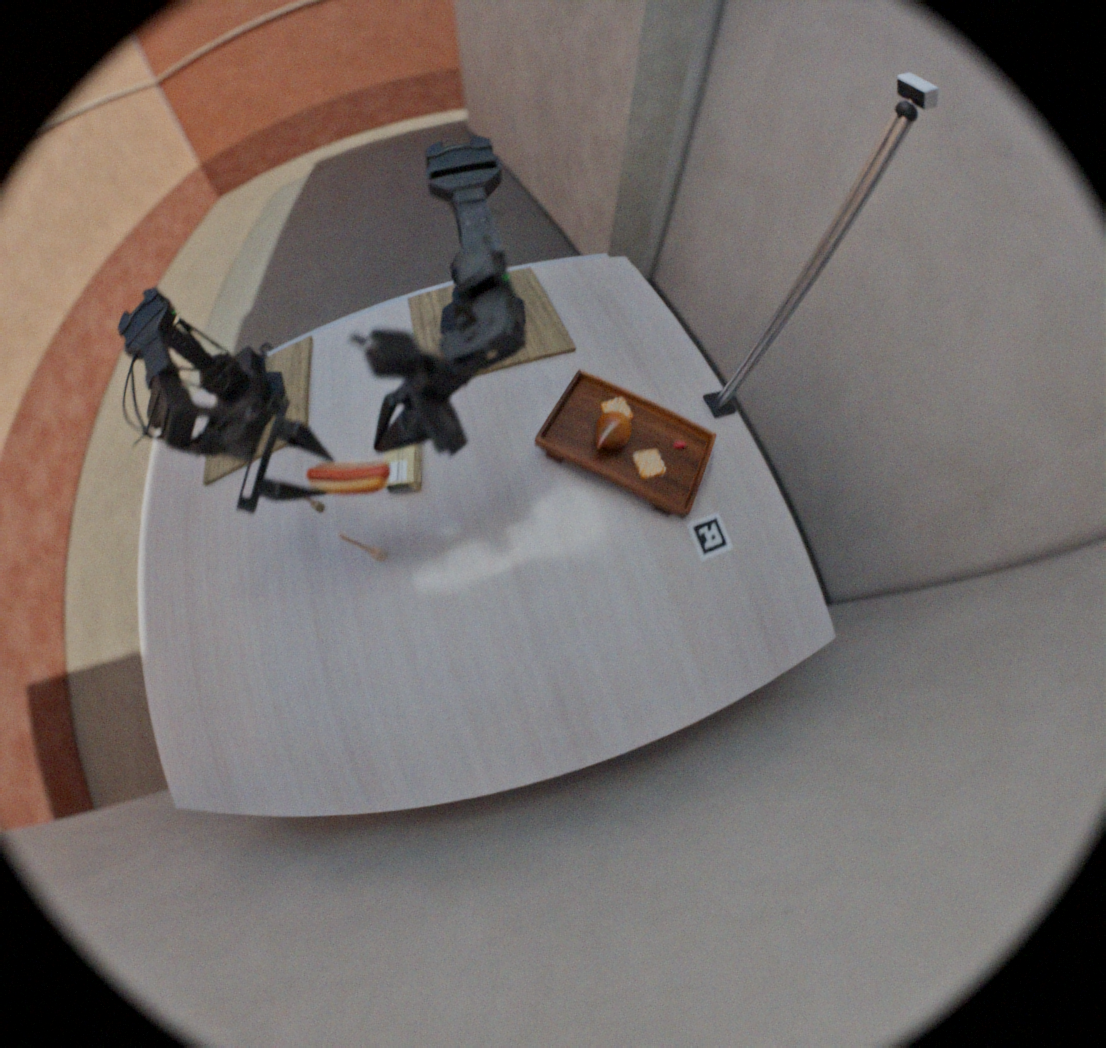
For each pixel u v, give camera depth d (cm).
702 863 32.3
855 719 46.4
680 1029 8.6
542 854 46.4
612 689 54.0
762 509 63.6
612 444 58.3
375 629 56.3
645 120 90.4
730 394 64.9
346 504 63.1
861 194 20.7
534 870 41.9
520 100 156.4
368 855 51.0
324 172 293.2
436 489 64.1
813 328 99.9
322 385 72.1
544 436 63.2
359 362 73.9
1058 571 26.6
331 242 215.7
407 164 272.9
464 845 53.7
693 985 13.4
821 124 47.5
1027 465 37.6
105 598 122.3
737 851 31.7
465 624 57.0
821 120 46.4
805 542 141.1
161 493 63.8
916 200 38.6
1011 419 39.7
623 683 54.3
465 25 144.7
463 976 19.5
